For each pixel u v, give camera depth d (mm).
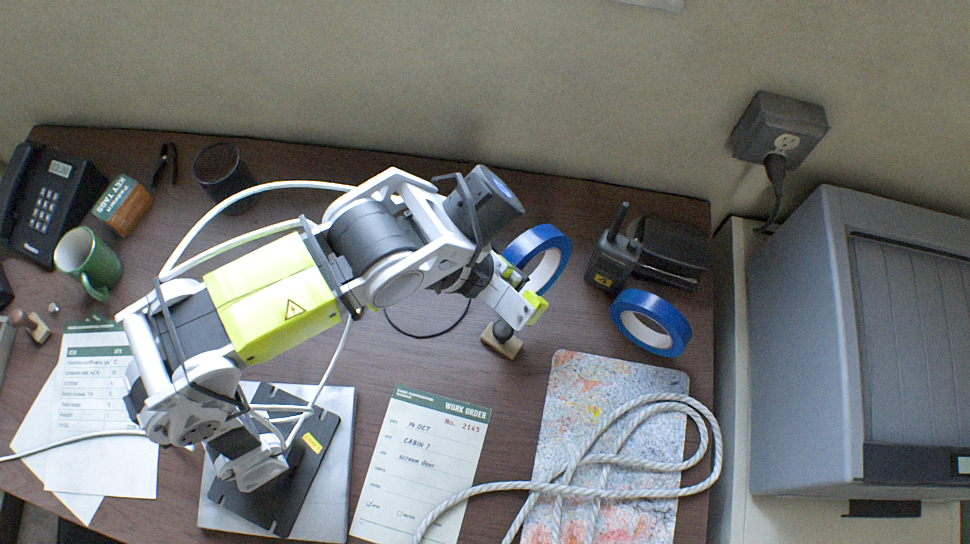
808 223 675
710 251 781
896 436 549
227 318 346
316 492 669
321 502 665
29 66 765
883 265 639
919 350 593
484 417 735
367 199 401
